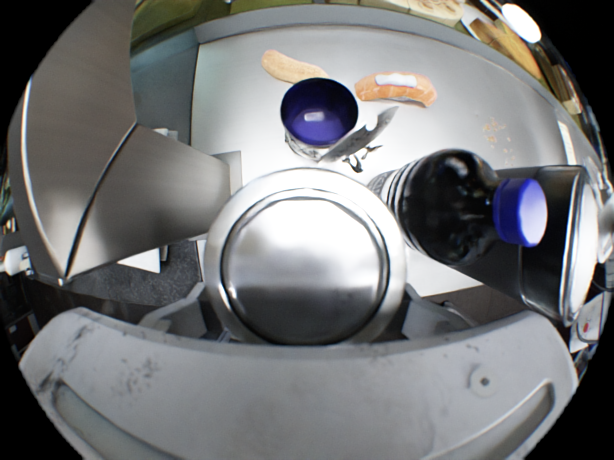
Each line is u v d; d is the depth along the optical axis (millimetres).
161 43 188
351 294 79
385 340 1225
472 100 191
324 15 169
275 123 204
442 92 192
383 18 164
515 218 50
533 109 180
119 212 70
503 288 105
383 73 171
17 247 184
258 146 208
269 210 75
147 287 231
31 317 1340
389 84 170
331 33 187
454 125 197
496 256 103
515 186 51
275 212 76
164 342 52
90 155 51
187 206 128
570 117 137
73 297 1292
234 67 196
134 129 75
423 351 50
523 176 86
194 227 136
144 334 53
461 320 70
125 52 51
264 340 80
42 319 1453
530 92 174
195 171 138
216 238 75
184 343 53
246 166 210
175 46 190
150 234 91
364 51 190
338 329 80
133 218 79
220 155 206
